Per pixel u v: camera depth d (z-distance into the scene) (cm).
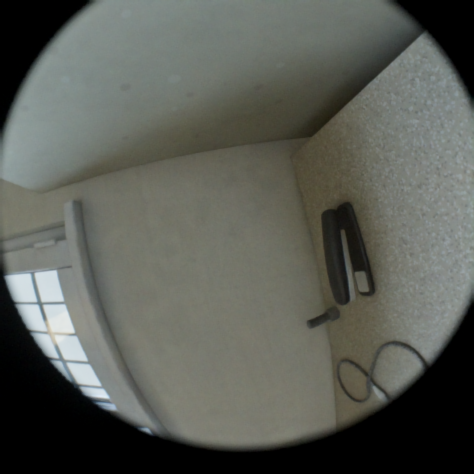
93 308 31.6
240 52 18.7
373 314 26.9
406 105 16.6
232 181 44.9
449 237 14.2
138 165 40.5
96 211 38.6
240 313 40.6
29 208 34.5
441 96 12.0
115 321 35.3
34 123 16.0
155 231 40.4
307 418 37.1
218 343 38.5
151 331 36.5
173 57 17.1
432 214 16.4
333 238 28.3
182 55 17.2
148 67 17.3
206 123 32.4
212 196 43.6
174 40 15.0
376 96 20.3
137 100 21.7
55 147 22.8
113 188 40.1
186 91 23.2
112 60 14.4
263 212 45.0
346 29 16.0
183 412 32.9
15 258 32.8
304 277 44.2
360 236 28.6
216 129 35.2
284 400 37.7
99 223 38.3
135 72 17.2
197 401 34.4
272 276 43.0
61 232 39.7
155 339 36.3
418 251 18.6
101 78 15.9
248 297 41.4
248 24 15.0
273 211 45.4
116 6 9.1
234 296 41.0
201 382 35.8
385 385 21.4
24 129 15.7
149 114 25.4
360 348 29.8
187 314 38.6
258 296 41.8
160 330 36.9
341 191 32.0
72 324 34.2
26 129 15.9
